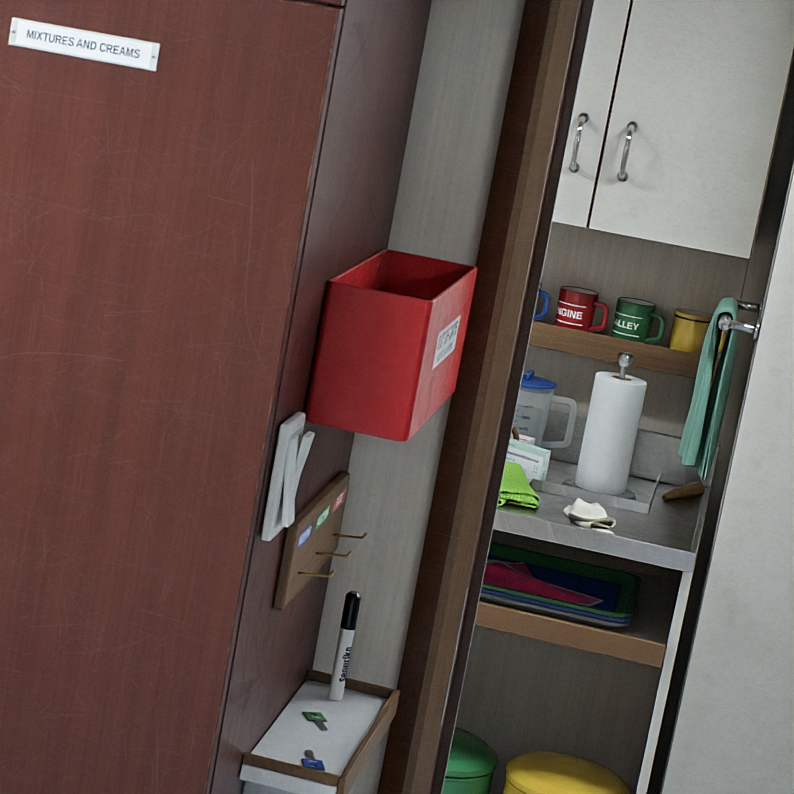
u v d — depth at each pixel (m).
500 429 2.679
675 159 4.196
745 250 4.189
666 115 4.188
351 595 2.591
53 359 2.196
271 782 2.367
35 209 2.178
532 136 2.555
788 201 3.965
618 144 4.217
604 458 4.339
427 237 2.617
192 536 2.188
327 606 2.713
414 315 2.256
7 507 2.231
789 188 3.981
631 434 4.341
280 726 2.502
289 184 2.113
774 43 4.122
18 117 2.168
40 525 2.225
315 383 2.291
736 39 4.137
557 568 4.474
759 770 4.127
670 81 4.177
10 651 2.253
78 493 2.211
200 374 2.162
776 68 4.128
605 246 4.570
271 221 2.123
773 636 4.085
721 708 4.127
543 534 4.076
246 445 2.161
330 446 2.508
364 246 2.456
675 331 4.475
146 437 2.185
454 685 2.743
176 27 2.117
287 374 2.184
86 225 2.168
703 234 4.204
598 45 4.199
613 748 4.721
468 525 2.650
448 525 2.647
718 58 4.150
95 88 2.145
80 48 2.141
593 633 4.112
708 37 4.149
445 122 2.592
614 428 4.326
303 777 2.357
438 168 2.602
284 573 2.350
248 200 2.125
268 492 2.200
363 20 2.190
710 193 4.190
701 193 4.194
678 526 4.243
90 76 2.145
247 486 2.167
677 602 4.084
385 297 2.260
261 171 2.118
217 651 2.200
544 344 4.494
